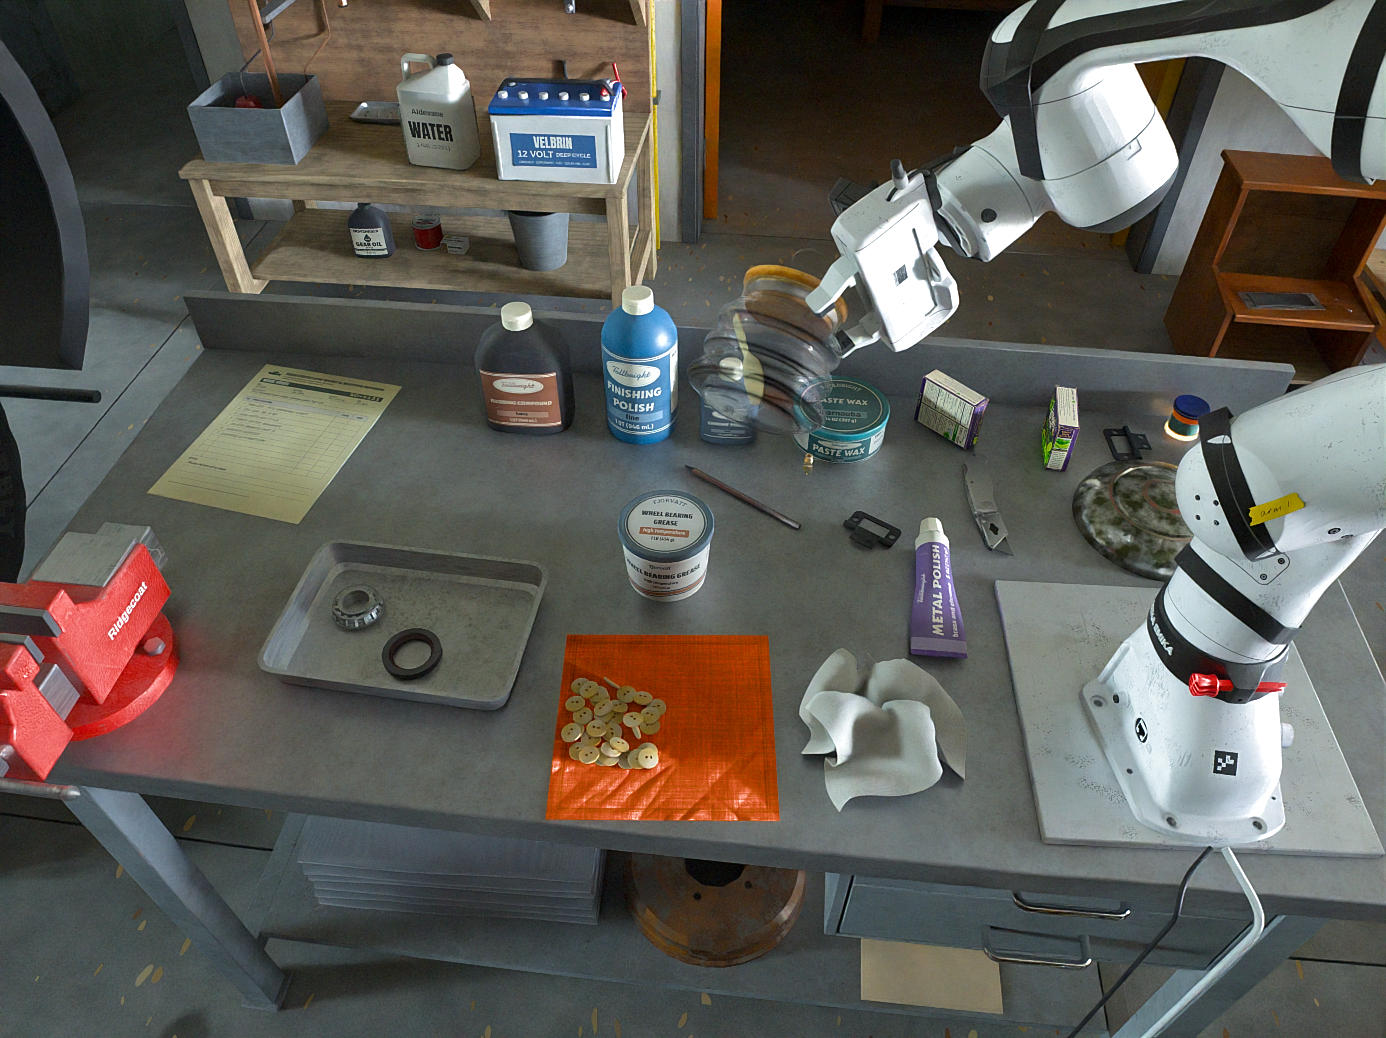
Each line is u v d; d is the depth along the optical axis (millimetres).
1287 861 873
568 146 2414
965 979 1479
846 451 1232
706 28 3015
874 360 1314
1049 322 3044
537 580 1089
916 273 842
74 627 909
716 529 1169
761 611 1080
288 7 2681
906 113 4165
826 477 1234
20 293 1709
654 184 3035
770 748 957
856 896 1068
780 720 981
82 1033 1568
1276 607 792
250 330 1394
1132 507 1143
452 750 954
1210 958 1090
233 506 1192
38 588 867
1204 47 592
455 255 2933
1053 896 1019
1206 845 873
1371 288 3197
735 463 1252
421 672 1006
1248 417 708
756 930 1474
